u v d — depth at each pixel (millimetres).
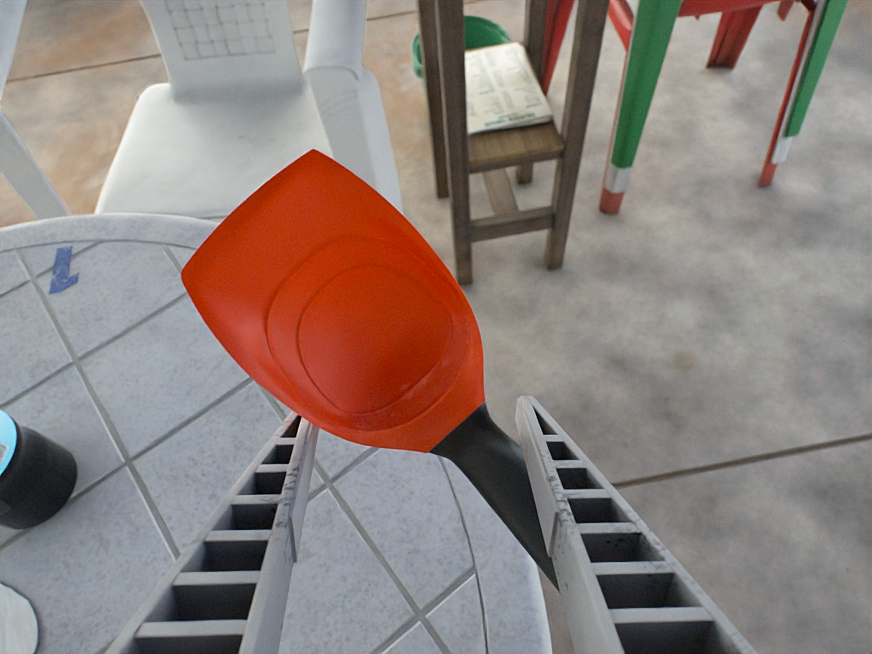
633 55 1144
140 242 570
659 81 1672
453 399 192
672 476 1134
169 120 1102
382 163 915
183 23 1062
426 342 195
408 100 1705
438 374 193
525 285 1365
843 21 1745
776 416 1173
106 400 487
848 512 1076
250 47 1091
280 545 142
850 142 1512
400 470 441
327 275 180
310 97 1106
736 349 1250
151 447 465
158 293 537
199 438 465
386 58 1805
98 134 1724
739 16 1554
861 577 1023
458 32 844
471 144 1078
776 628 994
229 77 1124
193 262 165
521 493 204
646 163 1524
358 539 419
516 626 385
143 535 430
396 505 429
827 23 1134
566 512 153
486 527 417
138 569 419
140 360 503
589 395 1222
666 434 1170
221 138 1066
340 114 822
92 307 534
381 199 168
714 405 1193
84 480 454
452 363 192
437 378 193
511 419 1208
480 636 383
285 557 147
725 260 1362
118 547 427
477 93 1131
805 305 1290
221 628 121
